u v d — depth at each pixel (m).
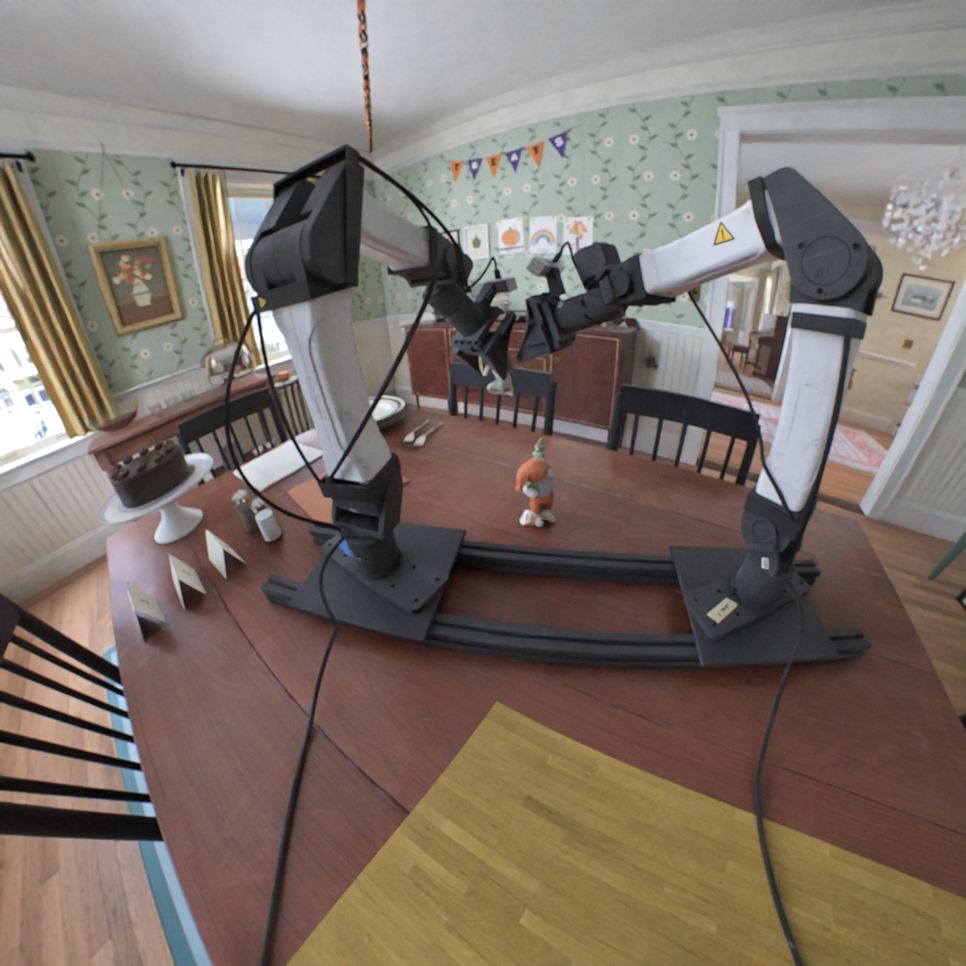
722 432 0.722
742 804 0.182
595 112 1.377
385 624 0.359
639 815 0.196
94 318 1.202
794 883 0.124
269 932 0.119
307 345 0.257
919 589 0.981
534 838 0.191
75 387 1.162
